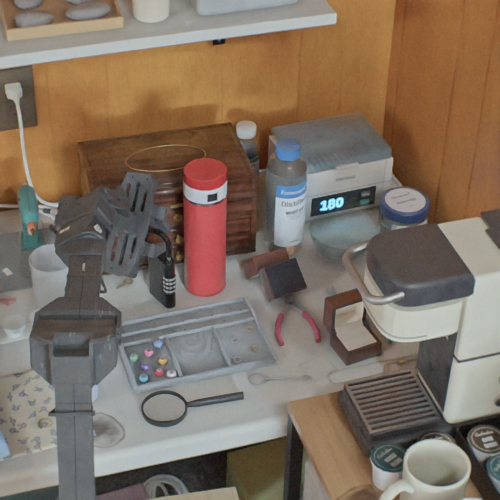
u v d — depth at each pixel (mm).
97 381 1372
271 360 1803
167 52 2032
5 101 1989
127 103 2068
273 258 1933
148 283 1955
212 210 1830
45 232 2053
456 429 1599
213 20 1796
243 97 2131
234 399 1743
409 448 1475
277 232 1985
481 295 1456
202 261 1887
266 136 2196
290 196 1938
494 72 1797
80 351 1358
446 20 1924
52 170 2103
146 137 2002
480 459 1550
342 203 2087
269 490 2416
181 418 1712
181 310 1887
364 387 1650
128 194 1880
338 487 1549
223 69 2084
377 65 2175
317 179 2037
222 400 1739
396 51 2140
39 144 2064
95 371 1369
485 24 1798
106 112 2066
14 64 1714
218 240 1871
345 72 2163
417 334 1464
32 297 1923
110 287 1946
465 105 1911
